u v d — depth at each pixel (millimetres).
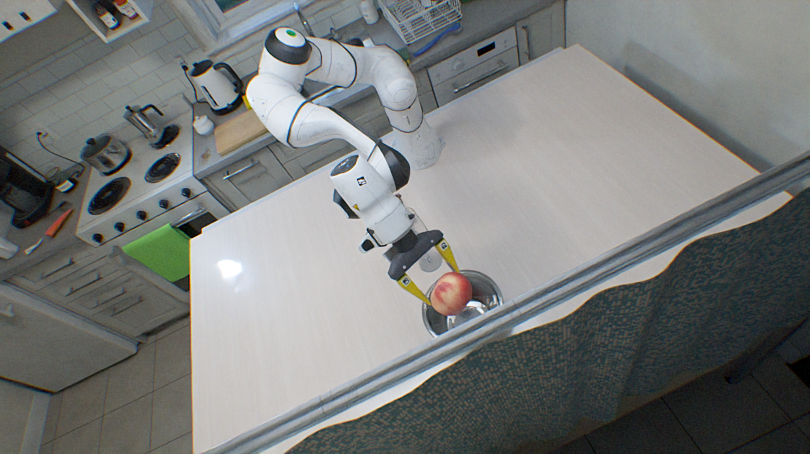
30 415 2442
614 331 495
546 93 1481
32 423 2428
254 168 1987
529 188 1269
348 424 416
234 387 1185
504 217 1237
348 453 491
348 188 803
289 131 919
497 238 1204
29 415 2440
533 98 1486
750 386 1570
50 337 2210
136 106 1995
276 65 978
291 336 1225
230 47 2117
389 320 1159
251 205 1624
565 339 448
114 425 2335
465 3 1995
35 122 2063
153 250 1988
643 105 1319
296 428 425
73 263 1962
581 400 743
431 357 421
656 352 673
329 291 1276
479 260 1181
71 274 2056
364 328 1168
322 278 1312
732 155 1128
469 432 603
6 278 1914
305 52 981
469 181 1357
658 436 1571
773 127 1195
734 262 461
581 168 1254
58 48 1886
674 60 1438
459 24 1839
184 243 2021
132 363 2554
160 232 1933
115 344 2419
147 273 2163
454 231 1263
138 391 2420
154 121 2194
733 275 492
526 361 473
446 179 1392
